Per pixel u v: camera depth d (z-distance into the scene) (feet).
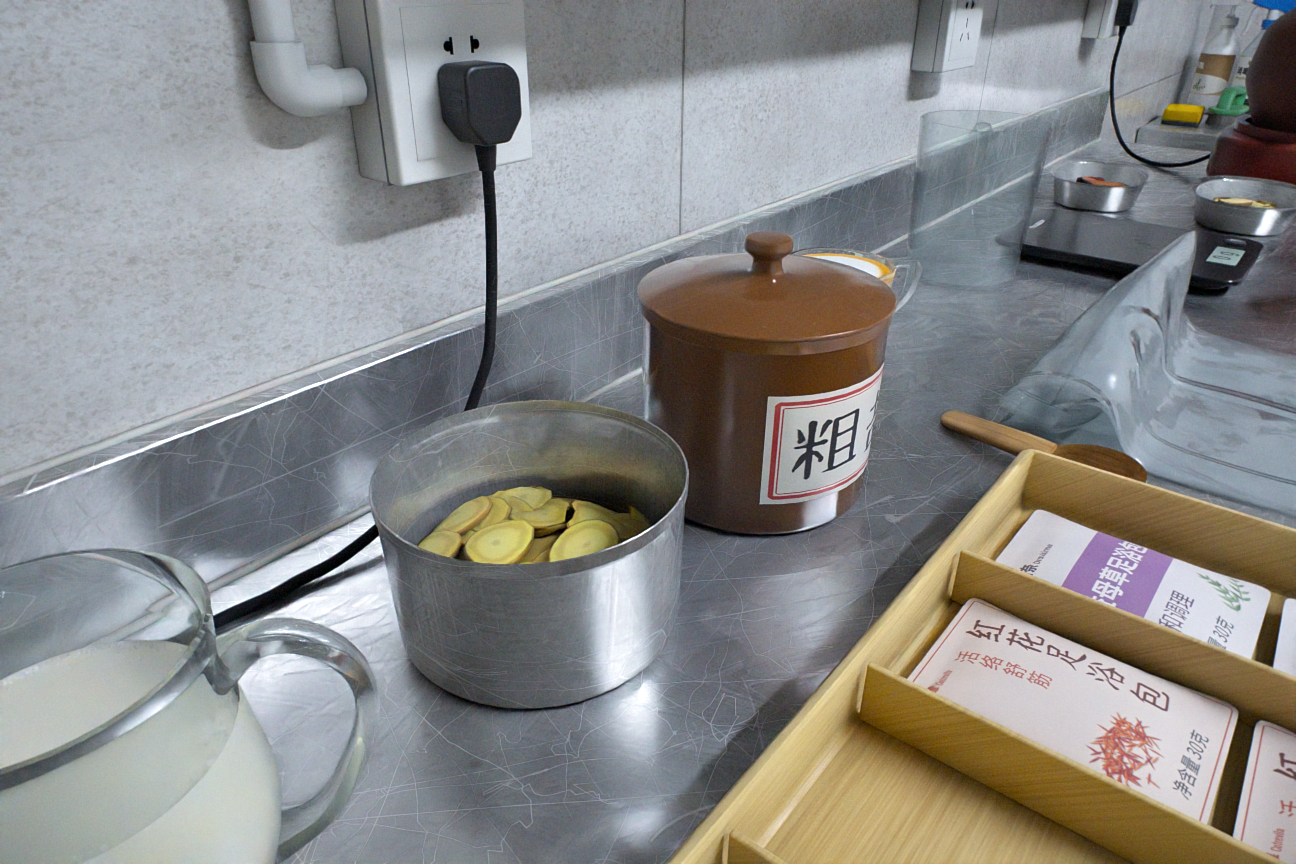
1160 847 0.893
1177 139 5.696
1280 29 3.554
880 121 2.782
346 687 1.158
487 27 1.360
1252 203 3.326
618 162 1.863
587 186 1.810
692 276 1.449
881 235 2.920
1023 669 1.105
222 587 1.341
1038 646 1.146
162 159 1.154
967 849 0.937
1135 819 0.899
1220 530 1.350
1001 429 1.714
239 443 1.305
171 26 1.114
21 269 1.066
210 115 1.184
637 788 1.019
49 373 1.125
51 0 1.008
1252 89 3.700
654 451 1.305
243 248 1.277
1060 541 1.369
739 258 1.532
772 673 1.186
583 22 1.664
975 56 2.947
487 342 1.490
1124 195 3.352
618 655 1.119
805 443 1.375
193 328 1.254
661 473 1.302
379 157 1.335
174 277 1.212
